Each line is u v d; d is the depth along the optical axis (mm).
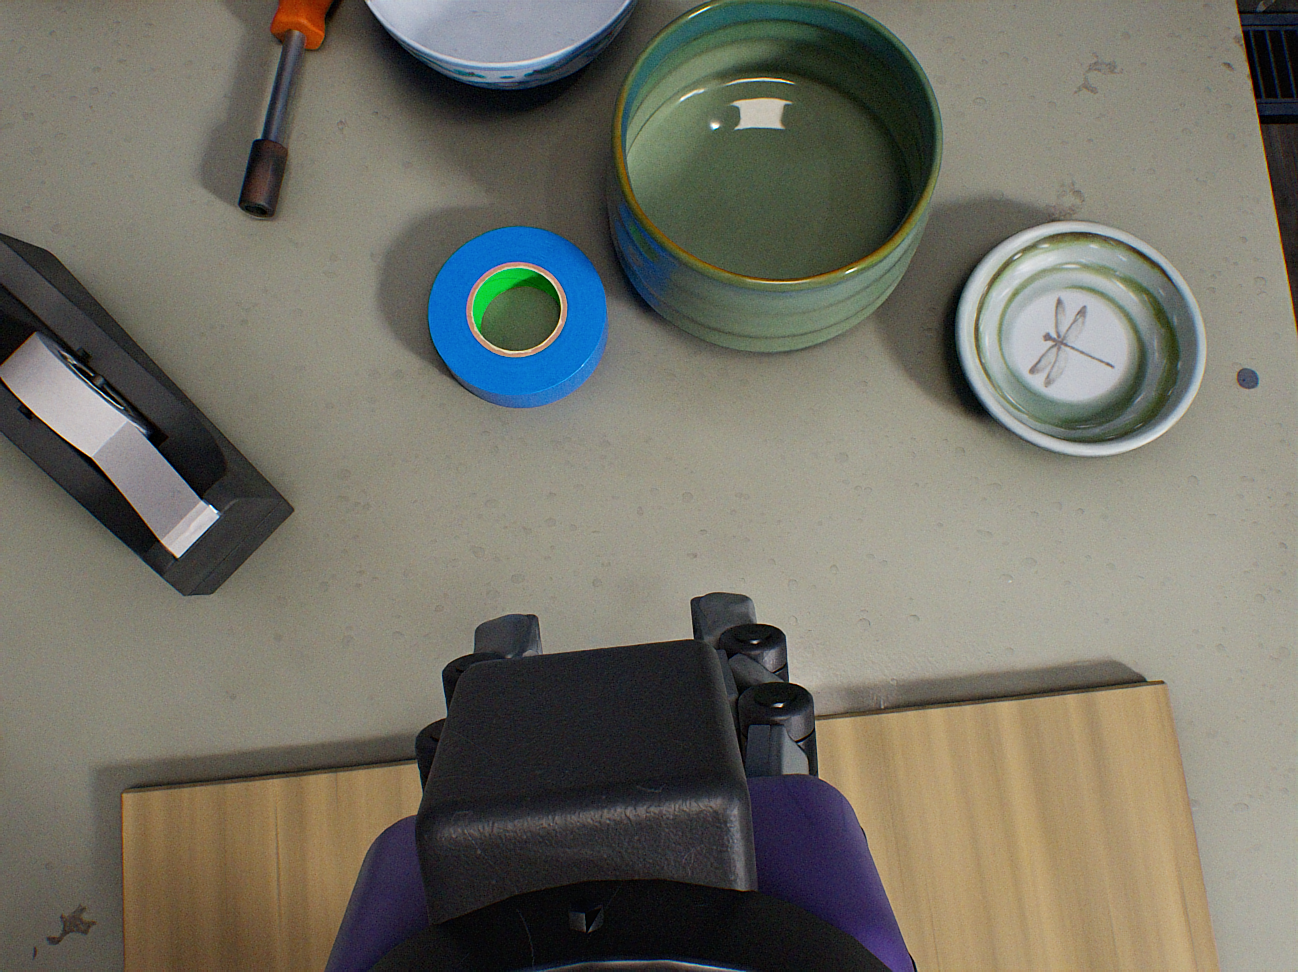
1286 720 418
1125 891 394
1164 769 403
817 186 457
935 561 434
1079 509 438
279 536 440
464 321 439
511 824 102
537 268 444
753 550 436
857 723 409
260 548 439
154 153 479
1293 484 439
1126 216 466
